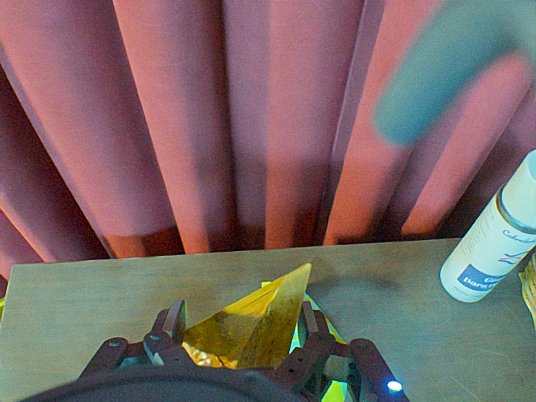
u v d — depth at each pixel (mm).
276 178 613
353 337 481
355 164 597
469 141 541
